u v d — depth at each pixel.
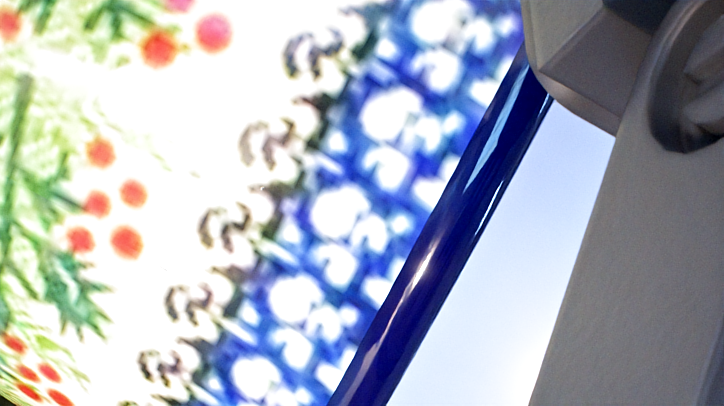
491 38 0.110
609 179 0.076
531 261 0.559
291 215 0.115
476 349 0.565
